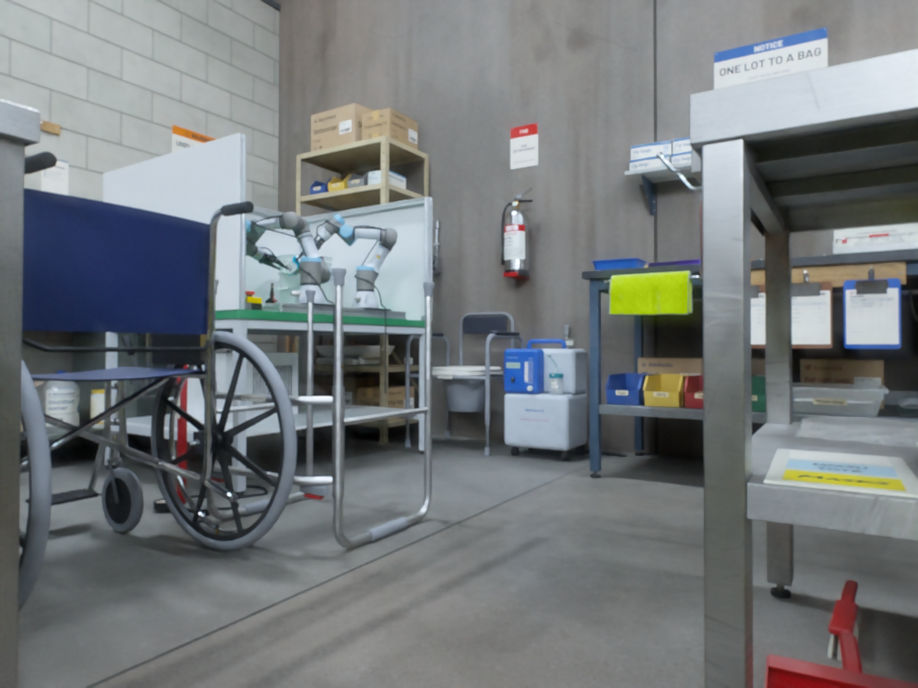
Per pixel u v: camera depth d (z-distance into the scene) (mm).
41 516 1104
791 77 766
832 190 1168
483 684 1055
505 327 3730
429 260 3374
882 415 2306
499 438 3849
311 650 1172
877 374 2559
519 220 3627
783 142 973
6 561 764
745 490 795
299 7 4817
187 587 1478
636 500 2332
